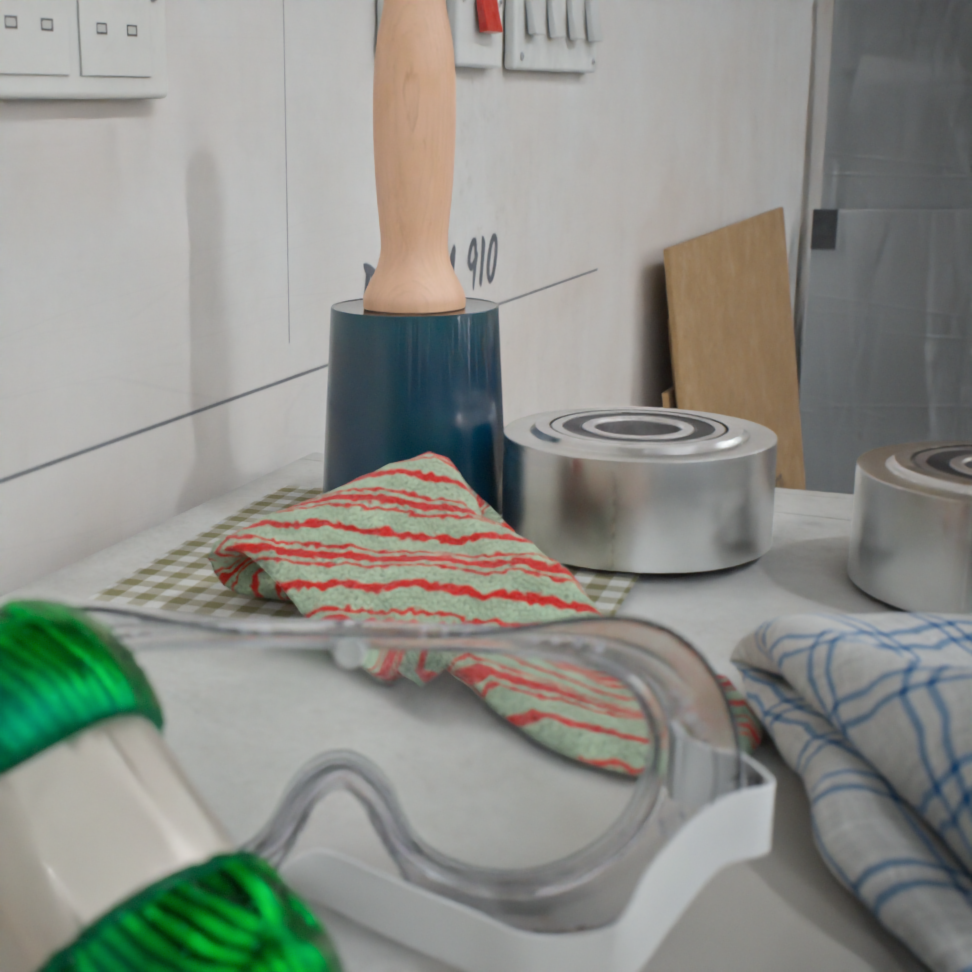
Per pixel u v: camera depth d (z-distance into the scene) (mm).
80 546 644
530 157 1131
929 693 339
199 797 261
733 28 1739
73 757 254
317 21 800
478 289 1055
